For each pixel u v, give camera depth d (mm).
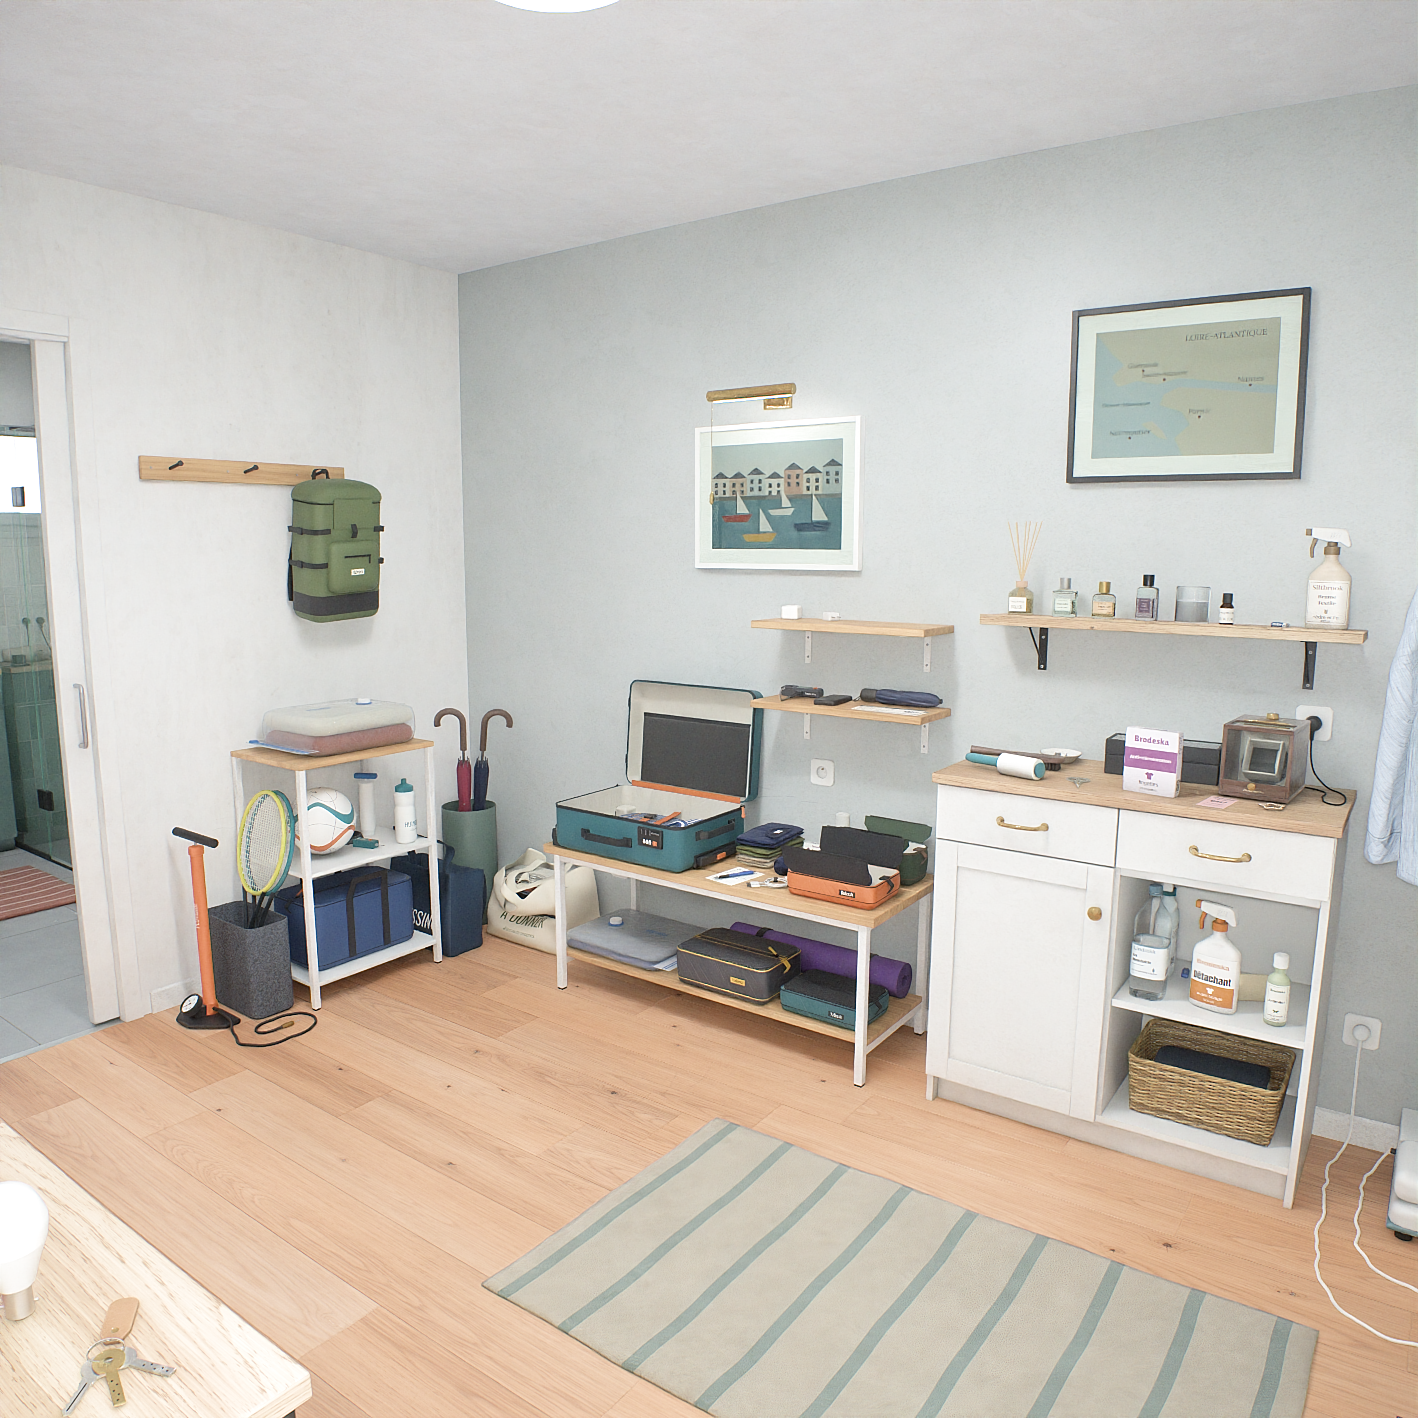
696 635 3538
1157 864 2351
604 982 3562
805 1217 2281
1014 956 2588
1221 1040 2621
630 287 3517
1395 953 2442
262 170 2825
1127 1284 2040
